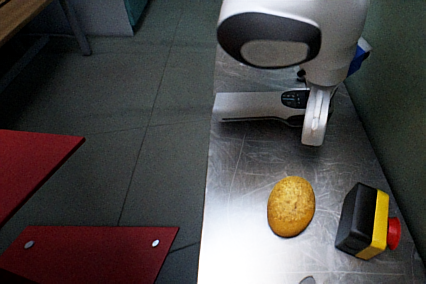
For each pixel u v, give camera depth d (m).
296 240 0.315
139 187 0.911
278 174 0.373
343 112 0.520
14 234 0.726
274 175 0.370
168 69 1.365
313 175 0.390
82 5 1.256
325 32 0.256
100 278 0.708
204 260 0.272
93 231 0.777
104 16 1.330
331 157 0.426
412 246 0.357
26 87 1.049
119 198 0.868
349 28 0.259
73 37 1.181
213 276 0.265
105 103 1.107
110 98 1.132
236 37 0.220
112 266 0.733
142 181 0.928
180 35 1.606
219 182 0.338
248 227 0.309
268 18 0.221
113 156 0.960
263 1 0.224
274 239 0.308
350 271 0.309
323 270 0.301
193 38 1.625
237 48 0.226
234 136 0.397
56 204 0.804
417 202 0.367
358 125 0.506
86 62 1.232
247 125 0.420
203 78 1.398
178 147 1.065
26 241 0.716
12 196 0.319
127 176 0.925
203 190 0.972
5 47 1.127
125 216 0.837
